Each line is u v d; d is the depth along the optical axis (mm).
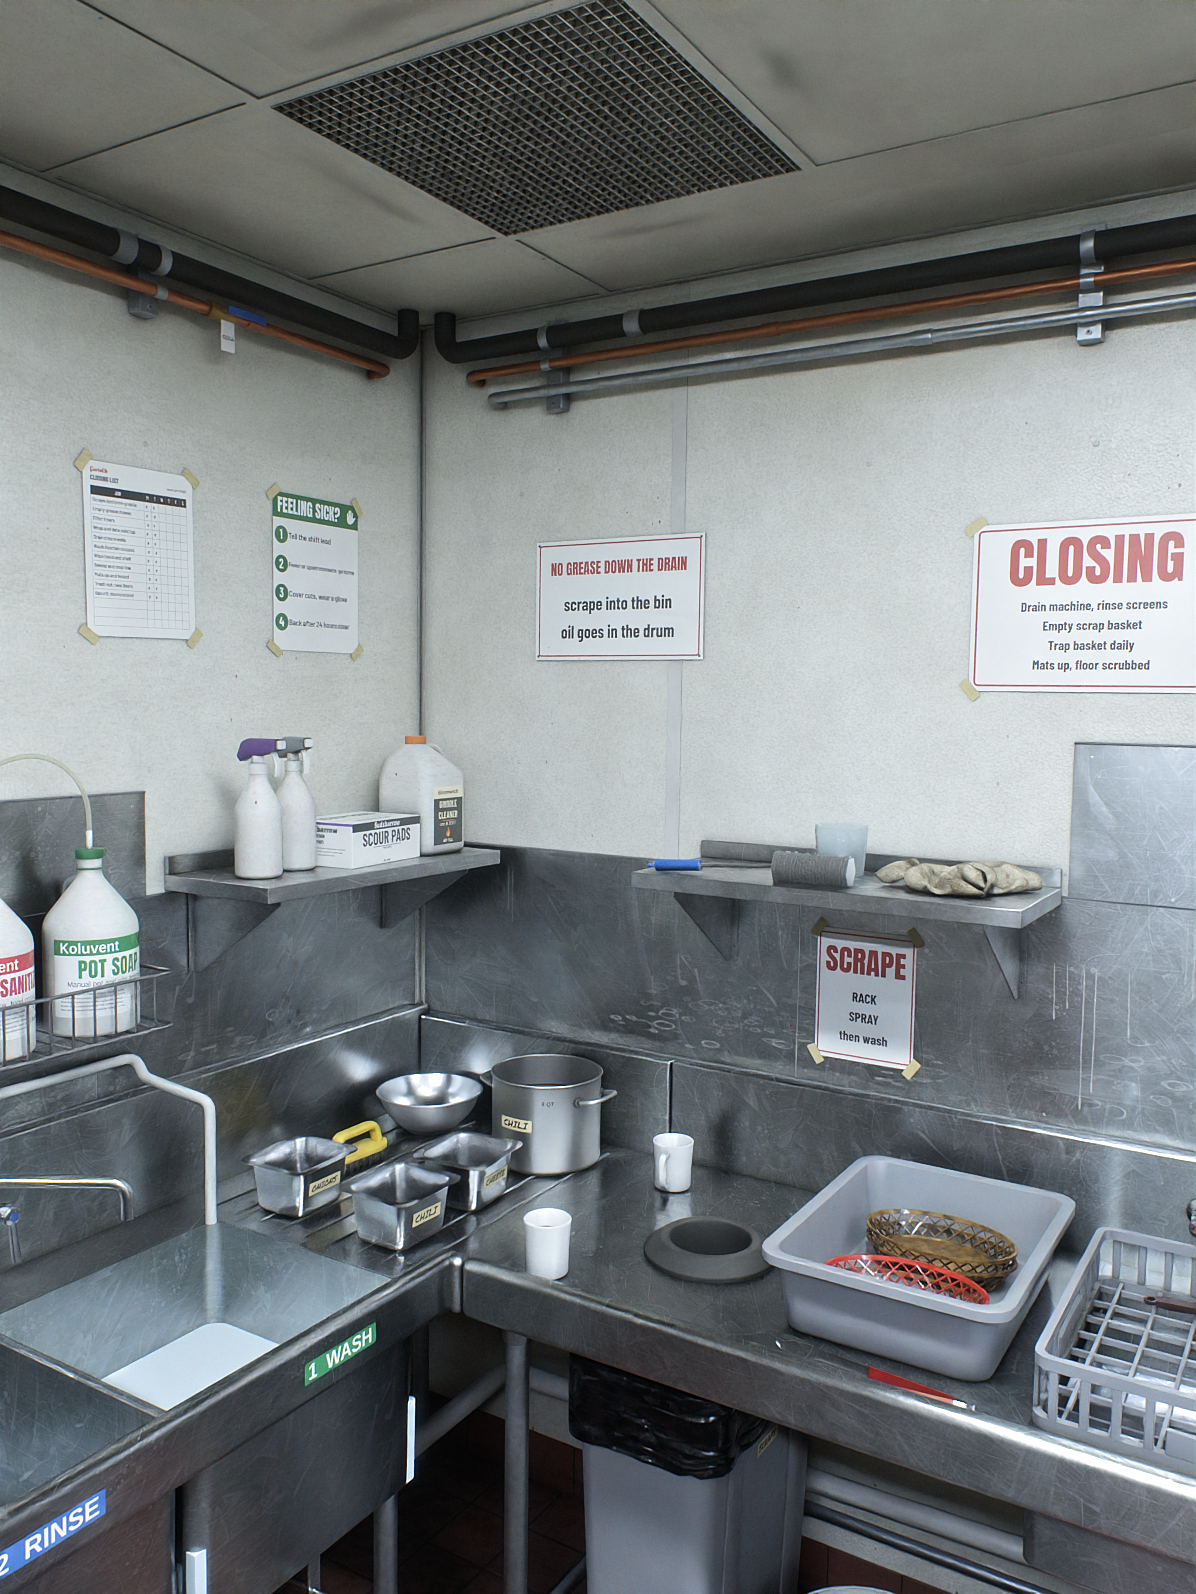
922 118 1832
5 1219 2008
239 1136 2531
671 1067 2651
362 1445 1967
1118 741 2173
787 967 2527
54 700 2159
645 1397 1972
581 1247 2221
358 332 2628
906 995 2398
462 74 1717
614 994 2749
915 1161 2377
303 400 2616
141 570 2292
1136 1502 1506
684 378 2570
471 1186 2342
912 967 2388
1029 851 2264
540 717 2811
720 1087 2588
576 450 2719
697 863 2328
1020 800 2267
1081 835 2211
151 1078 2287
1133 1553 1629
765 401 2481
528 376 2773
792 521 2466
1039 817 2251
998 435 2249
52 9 1573
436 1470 2979
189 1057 2451
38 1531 1423
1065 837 2229
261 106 1817
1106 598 2166
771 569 2495
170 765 2376
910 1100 2402
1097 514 2169
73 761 2198
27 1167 2127
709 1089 2602
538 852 2834
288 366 2576
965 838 2323
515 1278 1991
